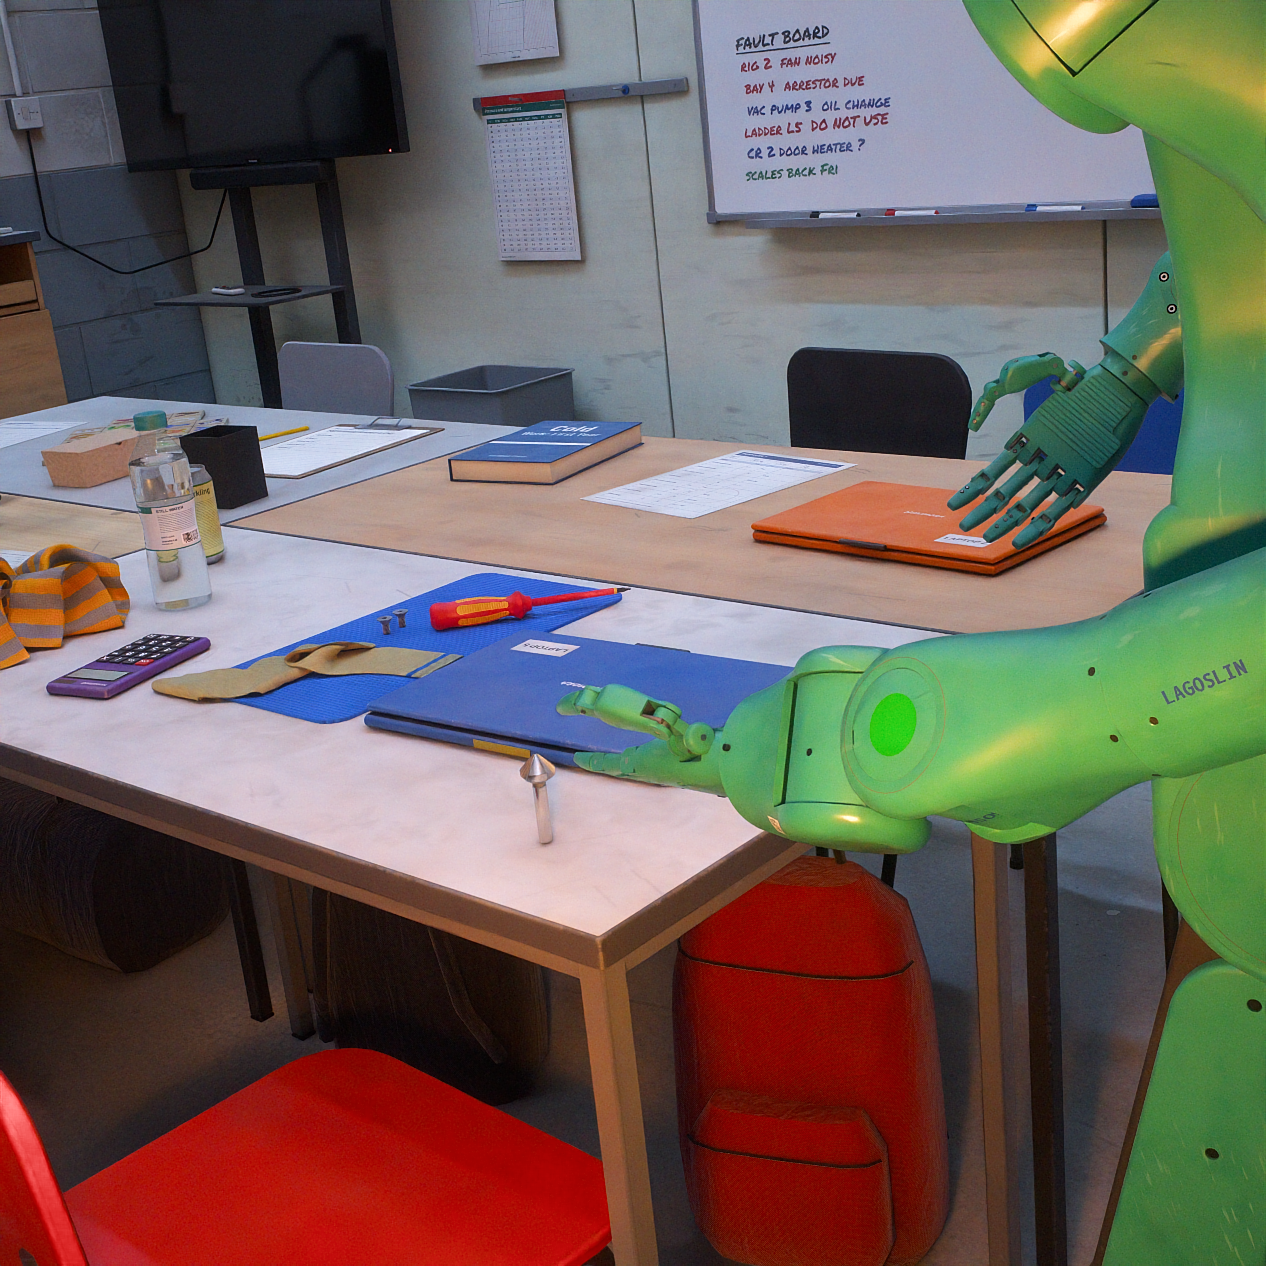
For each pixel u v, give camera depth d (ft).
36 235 14.812
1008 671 2.494
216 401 18.661
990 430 12.570
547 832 3.994
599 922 3.608
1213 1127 3.071
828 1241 5.778
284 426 9.587
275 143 15.602
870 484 6.685
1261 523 2.574
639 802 4.178
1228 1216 3.110
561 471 7.599
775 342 13.586
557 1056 7.592
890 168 12.403
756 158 13.126
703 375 14.159
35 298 14.923
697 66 13.200
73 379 17.323
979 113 11.828
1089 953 7.978
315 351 11.476
